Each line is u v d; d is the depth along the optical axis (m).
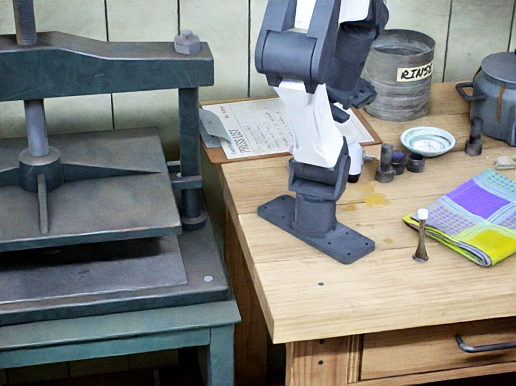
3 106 2.015
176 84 1.668
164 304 1.675
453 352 1.628
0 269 1.714
